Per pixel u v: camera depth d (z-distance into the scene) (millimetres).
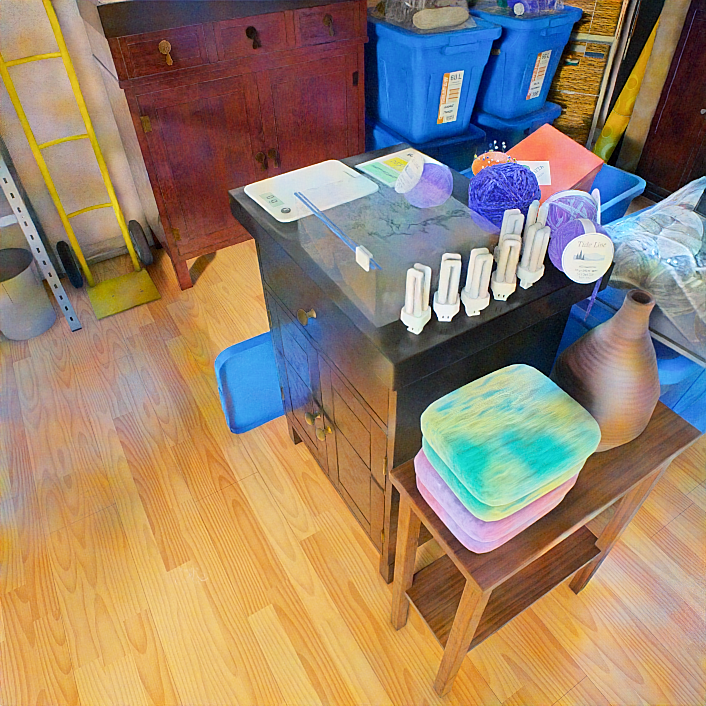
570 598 1233
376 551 1333
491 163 933
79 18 1783
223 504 1440
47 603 1247
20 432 1634
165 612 1231
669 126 2324
